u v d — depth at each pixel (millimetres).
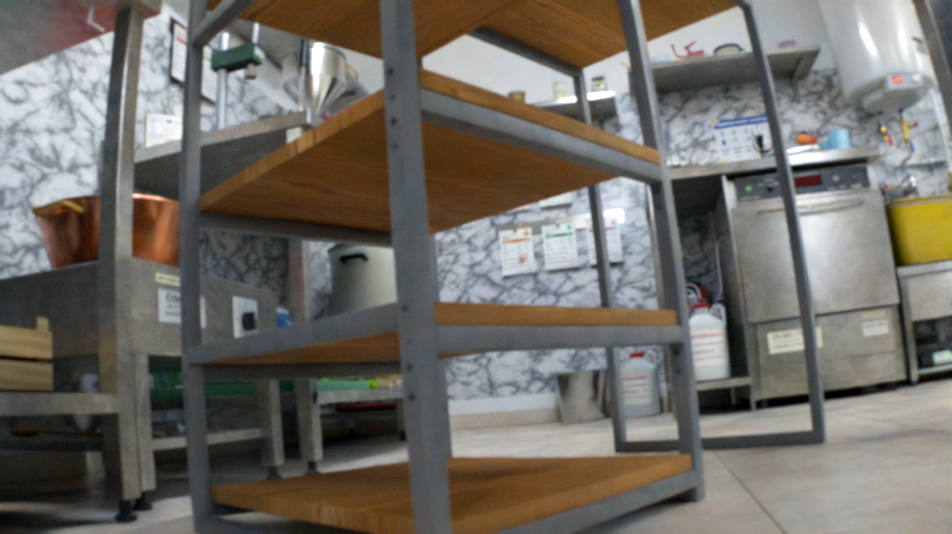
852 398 2290
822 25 3105
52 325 1170
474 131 710
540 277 3283
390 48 643
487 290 3336
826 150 2375
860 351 2314
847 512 667
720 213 2792
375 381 2386
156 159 1868
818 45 2802
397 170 622
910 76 2553
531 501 660
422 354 592
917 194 2787
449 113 668
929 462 844
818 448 1193
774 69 3010
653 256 3092
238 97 2773
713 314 2528
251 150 1889
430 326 604
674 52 3167
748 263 2441
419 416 582
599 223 1679
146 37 2185
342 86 2764
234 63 2018
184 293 944
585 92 1747
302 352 824
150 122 1953
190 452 910
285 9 1090
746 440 1374
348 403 3354
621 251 3172
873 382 2298
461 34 1236
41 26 1113
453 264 3396
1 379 910
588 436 2173
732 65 2963
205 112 2524
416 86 643
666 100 3251
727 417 2272
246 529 792
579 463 929
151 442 1133
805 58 2858
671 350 919
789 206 1342
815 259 2380
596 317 784
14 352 945
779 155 1362
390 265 3047
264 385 1569
